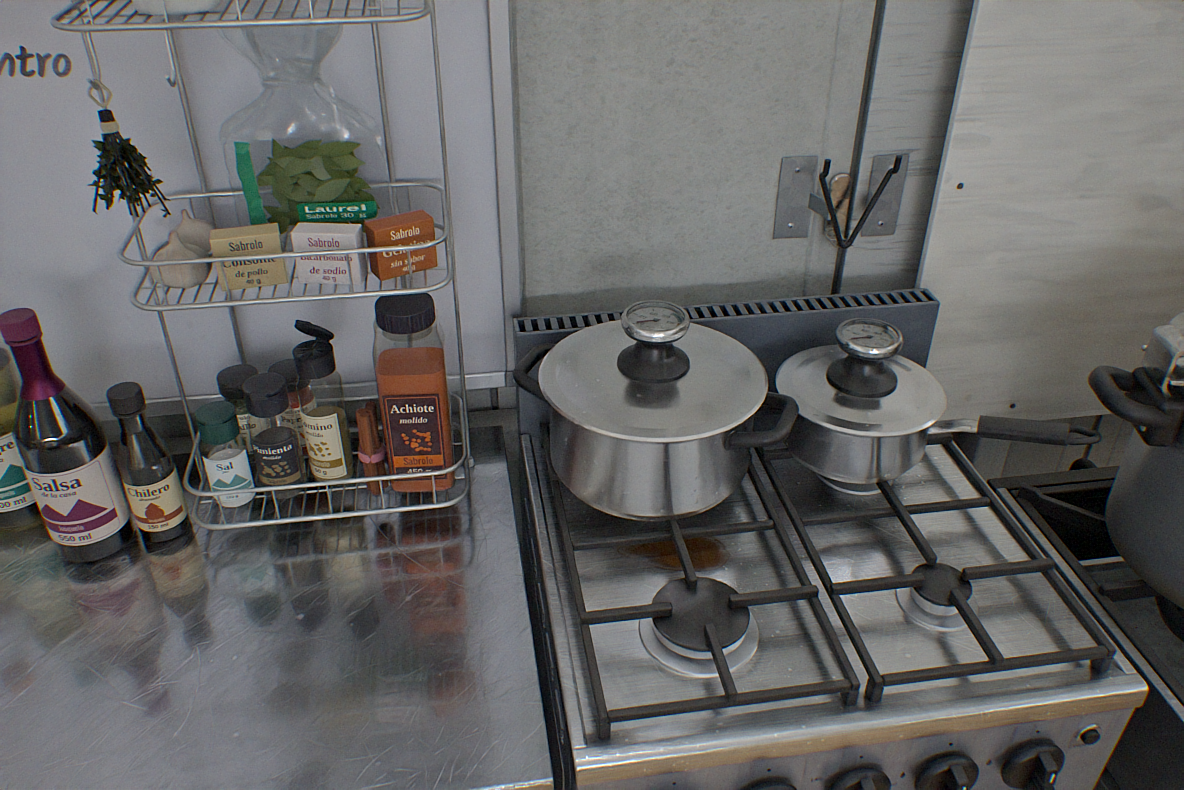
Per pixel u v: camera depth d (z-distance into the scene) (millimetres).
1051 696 825
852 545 989
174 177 969
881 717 805
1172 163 1150
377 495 1079
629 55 1040
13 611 931
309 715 832
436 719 830
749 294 1227
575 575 909
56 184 955
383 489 1042
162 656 886
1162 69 1082
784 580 947
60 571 976
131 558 993
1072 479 1204
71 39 887
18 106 911
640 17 1021
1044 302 1231
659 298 1209
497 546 1011
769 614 909
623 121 1079
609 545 952
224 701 844
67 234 983
